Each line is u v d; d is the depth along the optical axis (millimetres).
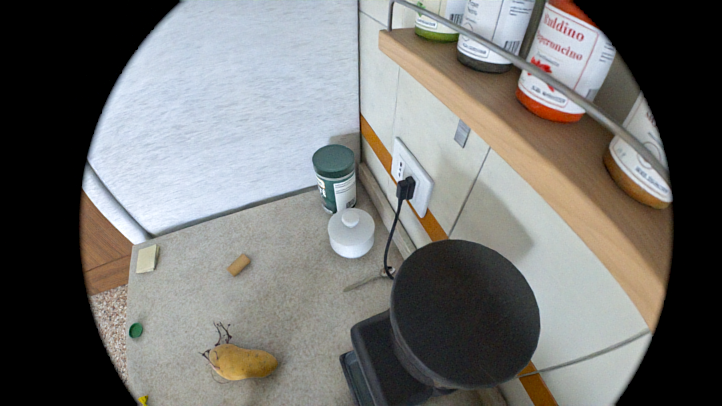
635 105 92
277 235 562
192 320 444
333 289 493
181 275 496
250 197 612
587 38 97
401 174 436
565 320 217
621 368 166
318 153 522
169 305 457
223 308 462
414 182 390
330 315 464
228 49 368
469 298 179
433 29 195
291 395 385
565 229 195
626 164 98
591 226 104
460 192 315
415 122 363
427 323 171
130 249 1220
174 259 516
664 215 99
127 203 477
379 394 235
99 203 441
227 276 500
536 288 242
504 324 171
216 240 549
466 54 166
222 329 439
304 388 392
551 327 235
